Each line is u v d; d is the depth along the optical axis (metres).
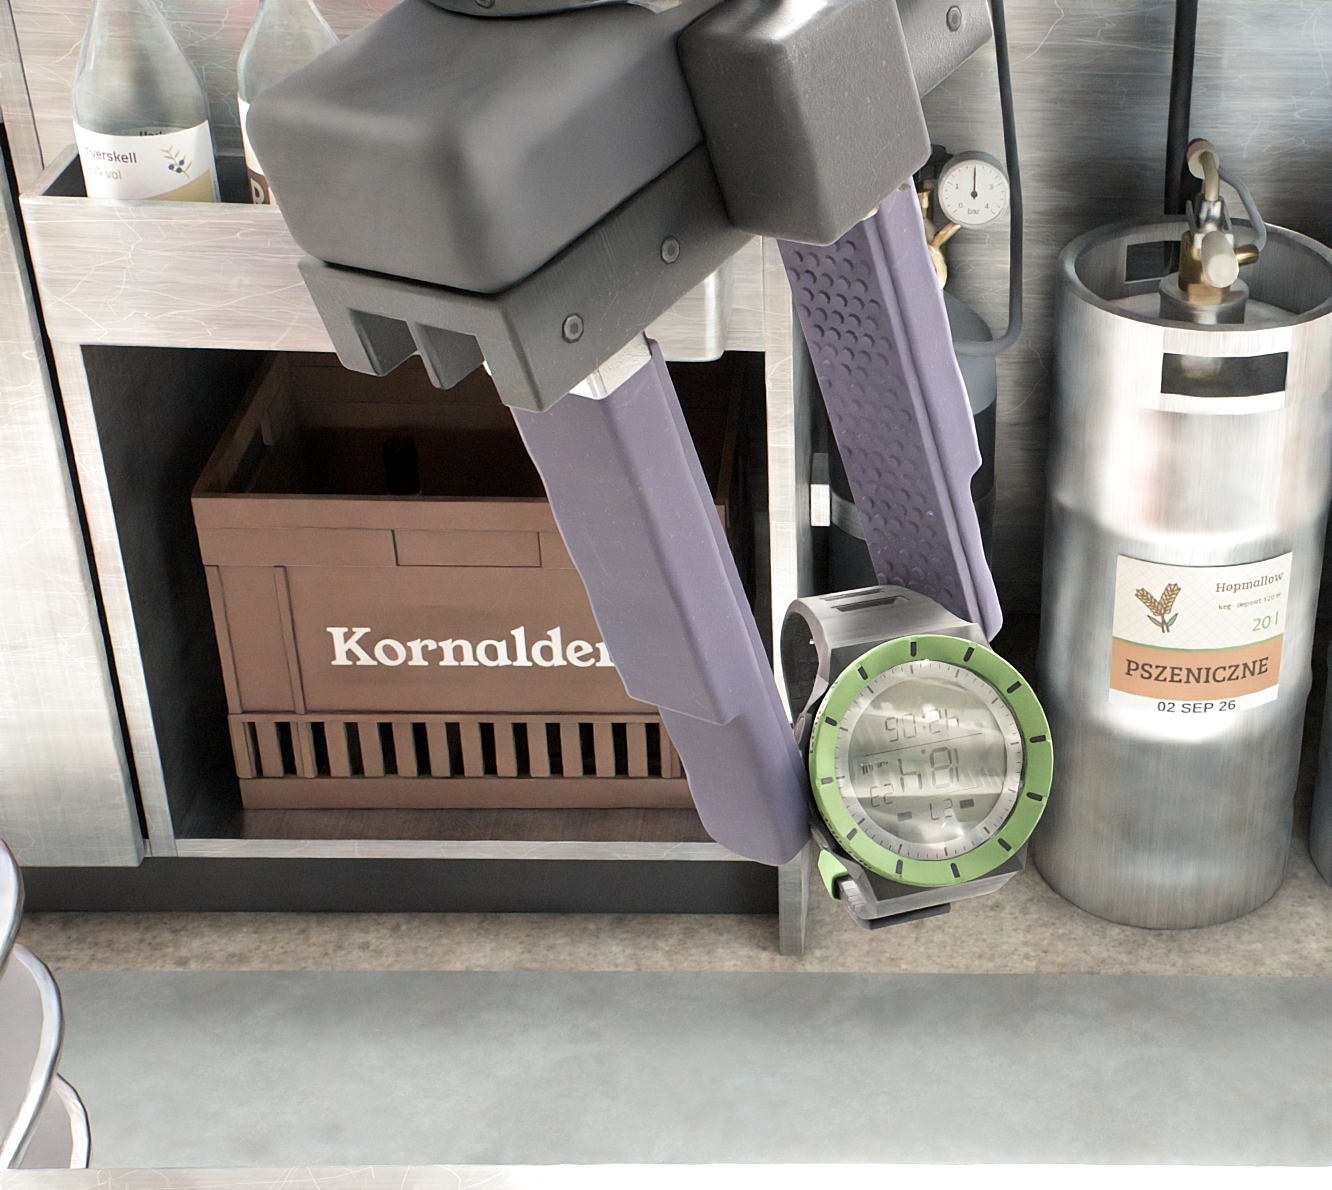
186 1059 1.883
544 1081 1.872
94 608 1.811
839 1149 1.819
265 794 1.965
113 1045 1.895
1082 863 2.060
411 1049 1.899
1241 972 2.021
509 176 0.353
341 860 2.019
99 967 1.979
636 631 0.435
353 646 1.900
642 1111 1.847
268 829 1.949
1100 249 1.948
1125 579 1.895
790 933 2.005
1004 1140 1.833
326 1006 1.940
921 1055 1.912
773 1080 1.881
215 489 1.858
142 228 1.548
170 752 1.919
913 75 0.394
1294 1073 1.911
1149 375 1.799
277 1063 1.882
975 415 1.923
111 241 1.552
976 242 2.299
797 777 0.462
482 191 0.349
